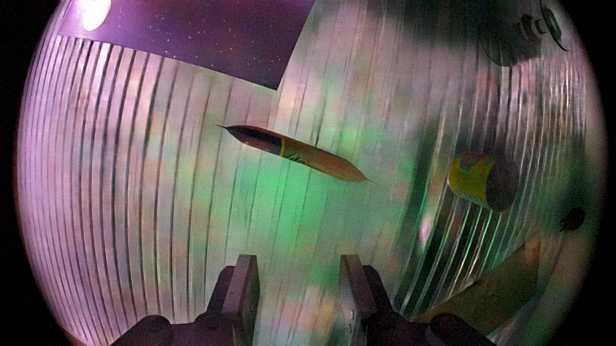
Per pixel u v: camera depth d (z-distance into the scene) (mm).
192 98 360
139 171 365
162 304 394
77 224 364
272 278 400
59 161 346
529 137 408
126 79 347
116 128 354
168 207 375
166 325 61
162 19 336
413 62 387
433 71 380
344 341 427
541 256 453
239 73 358
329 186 393
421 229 408
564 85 405
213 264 390
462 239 418
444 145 394
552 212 439
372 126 383
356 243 413
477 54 387
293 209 389
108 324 396
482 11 371
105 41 329
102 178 369
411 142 390
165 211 375
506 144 405
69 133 343
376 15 363
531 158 414
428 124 388
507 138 403
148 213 373
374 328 66
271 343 430
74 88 334
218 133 368
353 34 365
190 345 60
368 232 401
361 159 387
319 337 421
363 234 401
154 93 359
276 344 418
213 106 363
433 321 66
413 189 399
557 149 426
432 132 390
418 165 395
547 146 416
